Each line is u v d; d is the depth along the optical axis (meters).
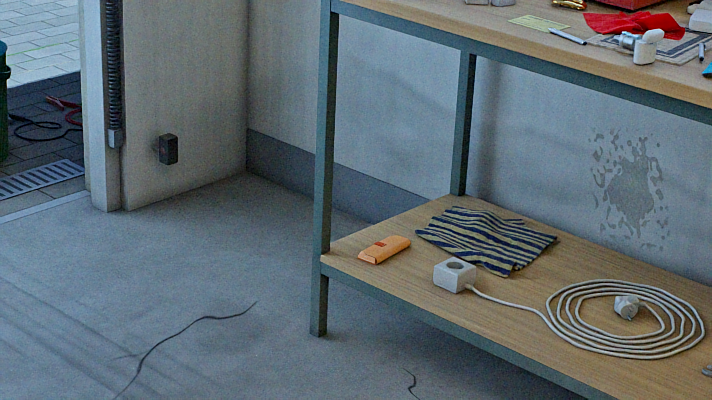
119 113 3.576
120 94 3.573
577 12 2.617
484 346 2.757
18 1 5.611
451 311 2.810
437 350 3.089
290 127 3.840
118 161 3.676
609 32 2.460
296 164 3.861
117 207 3.726
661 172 3.021
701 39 2.468
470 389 2.939
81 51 3.665
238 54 3.852
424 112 3.468
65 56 4.962
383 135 3.593
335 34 2.833
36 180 3.882
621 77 2.315
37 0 5.639
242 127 3.958
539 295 2.895
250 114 3.945
